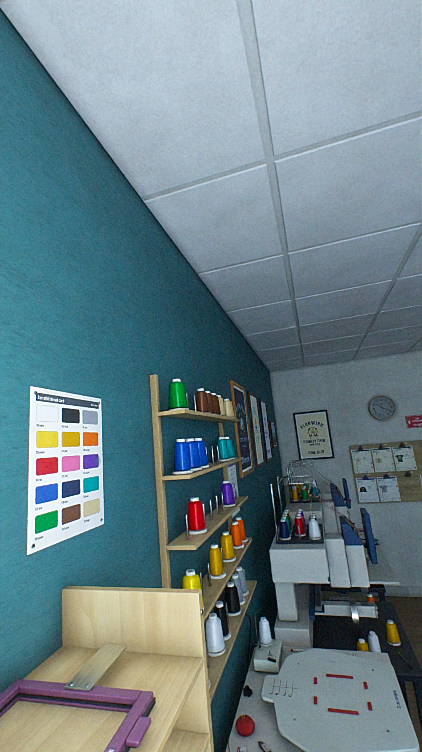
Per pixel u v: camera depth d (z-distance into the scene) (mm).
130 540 857
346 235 1584
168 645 553
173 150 1043
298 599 2122
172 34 749
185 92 875
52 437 650
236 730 1212
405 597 3839
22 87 712
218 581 1191
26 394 608
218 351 2038
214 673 1013
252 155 1089
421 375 4168
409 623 3331
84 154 908
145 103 893
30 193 690
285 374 4642
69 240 792
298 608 2012
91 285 852
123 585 802
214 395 1516
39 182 721
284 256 1729
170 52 783
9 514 541
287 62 827
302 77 865
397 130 1046
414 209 1439
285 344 3378
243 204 1312
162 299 1295
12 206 639
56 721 433
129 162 1072
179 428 1275
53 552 615
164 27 735
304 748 1066
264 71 842
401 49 821
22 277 638
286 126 997
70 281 774
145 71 818
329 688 1301
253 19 739
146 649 562
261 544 2456
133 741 372
